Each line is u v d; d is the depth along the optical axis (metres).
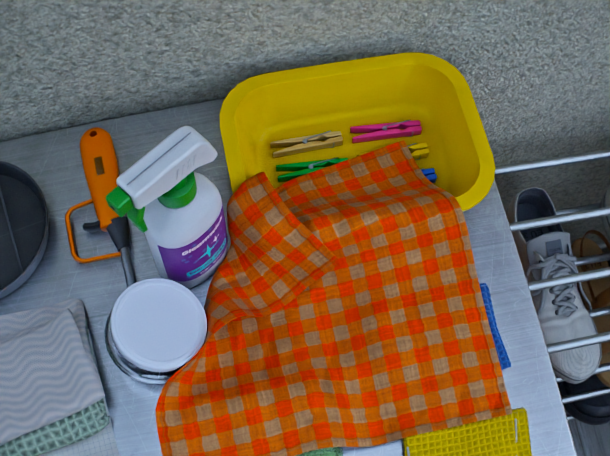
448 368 0.786
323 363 0.798
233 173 0.812
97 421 0.767
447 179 0.866
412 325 0.802
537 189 1.167
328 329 0.817
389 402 0.788
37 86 0.826
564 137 1.142
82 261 0.829
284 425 0.761
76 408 0.756
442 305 0.809
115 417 0.789
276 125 0.884
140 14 0.762
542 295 1.134
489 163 0.817
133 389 0.798
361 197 0.834
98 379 0.772
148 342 0.755
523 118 1.075
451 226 0.804
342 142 0.876
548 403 0.795
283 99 0.863
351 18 0.828
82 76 0.828
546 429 0.786
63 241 0.848
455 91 0.846
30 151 0.883
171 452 0.753
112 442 0.781
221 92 0.905
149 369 0.751
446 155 0.872
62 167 0.877
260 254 0.809
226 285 0.808
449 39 0.889
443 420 0.776
